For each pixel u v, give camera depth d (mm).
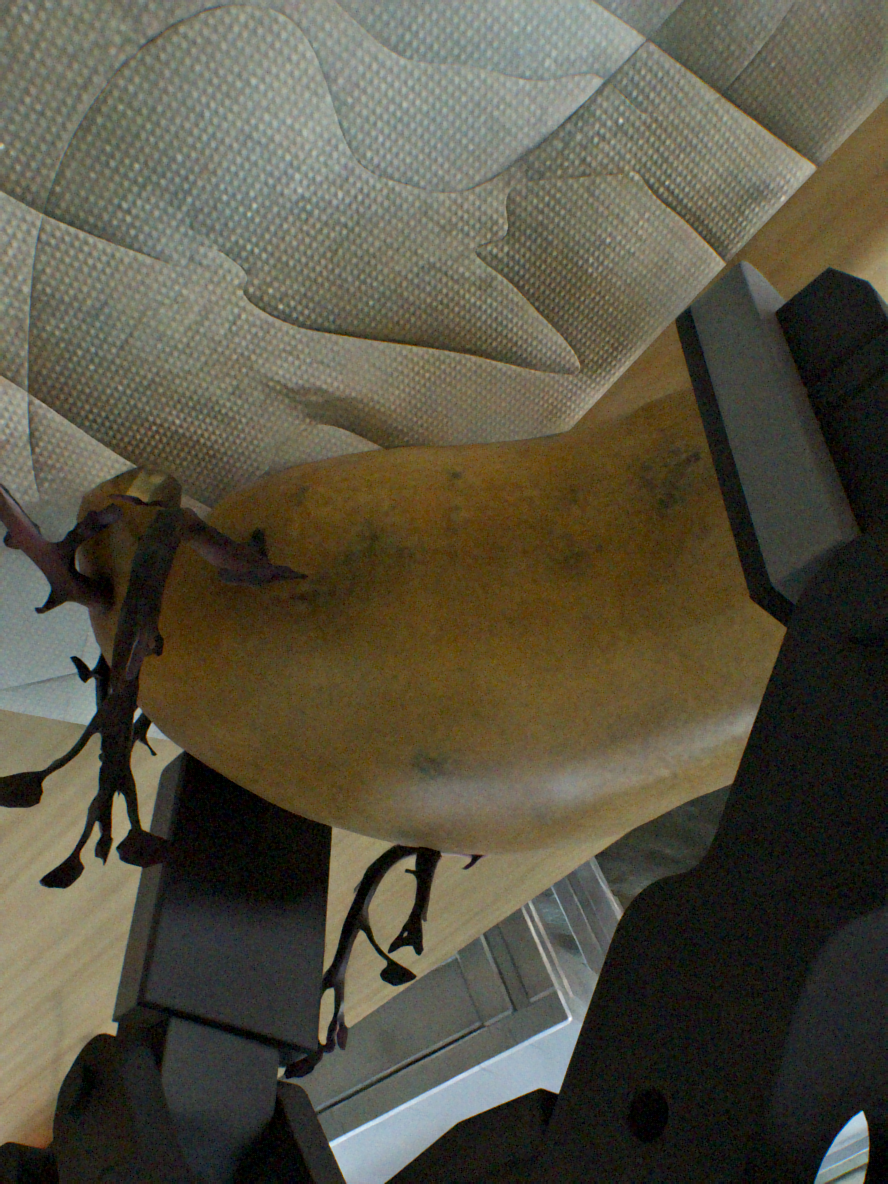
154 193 102
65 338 110
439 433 138
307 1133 116
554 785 112
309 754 112
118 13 89
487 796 113
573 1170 53
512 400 138
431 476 112
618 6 103
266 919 128
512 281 124
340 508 109
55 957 212
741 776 62
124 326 111
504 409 139
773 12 109
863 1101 51
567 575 107
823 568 65
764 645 106
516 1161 66
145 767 173
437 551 106
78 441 120
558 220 120
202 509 134
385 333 123
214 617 110
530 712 107
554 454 115
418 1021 507
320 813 119
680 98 113
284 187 106
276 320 117
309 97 100
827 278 84
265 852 133
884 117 125
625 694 108
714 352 84
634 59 108
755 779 62
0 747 157
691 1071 50
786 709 62
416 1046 502
